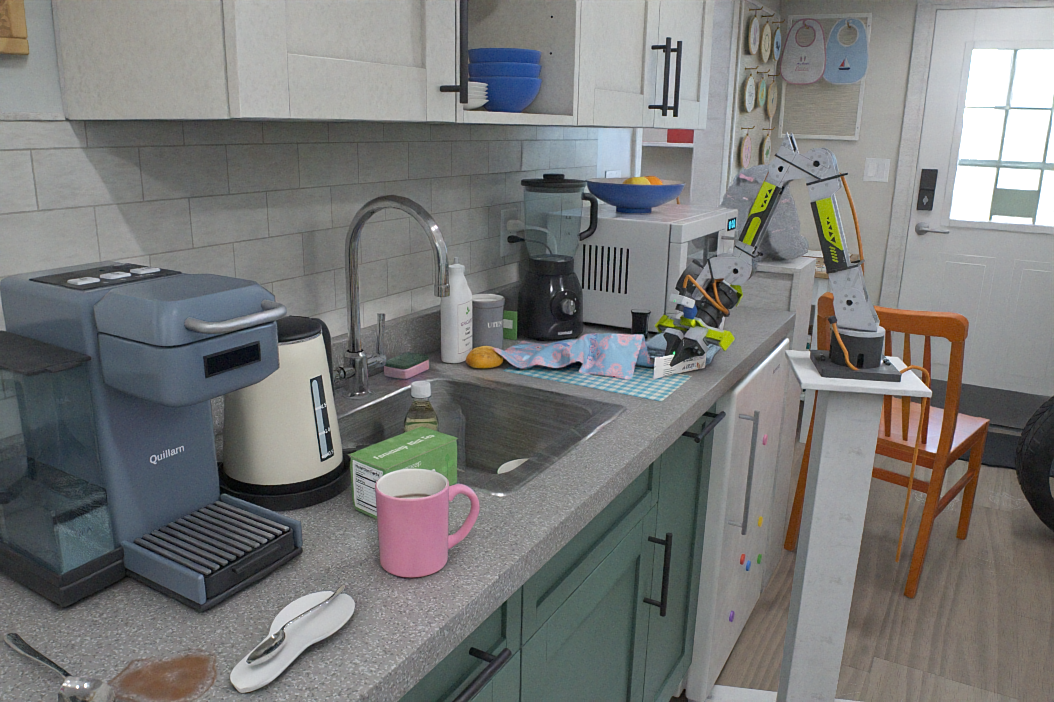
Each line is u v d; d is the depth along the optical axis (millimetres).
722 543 1799
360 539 931
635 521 1357
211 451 911
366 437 1383
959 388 2300
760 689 2021
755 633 2253
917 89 3710
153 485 849
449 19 1105
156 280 801
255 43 825
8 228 938
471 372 1574
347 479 1058
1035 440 2674
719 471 1750
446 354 1623
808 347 3629
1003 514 2976
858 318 1455
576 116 1483
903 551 2706
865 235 3991
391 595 820
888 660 2135
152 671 693
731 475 1771
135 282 809
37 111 954
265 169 1271
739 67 3423
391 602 808
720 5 3286
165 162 1111
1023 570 2584
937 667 2104
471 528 894
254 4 816
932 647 2189
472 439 1524
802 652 1637
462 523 974
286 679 690
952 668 2099
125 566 826
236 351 764
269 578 846
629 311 1880
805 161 1434
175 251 1149
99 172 1028
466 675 922
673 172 4419
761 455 2037
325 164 1385
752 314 2116
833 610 1599
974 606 2383
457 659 907
